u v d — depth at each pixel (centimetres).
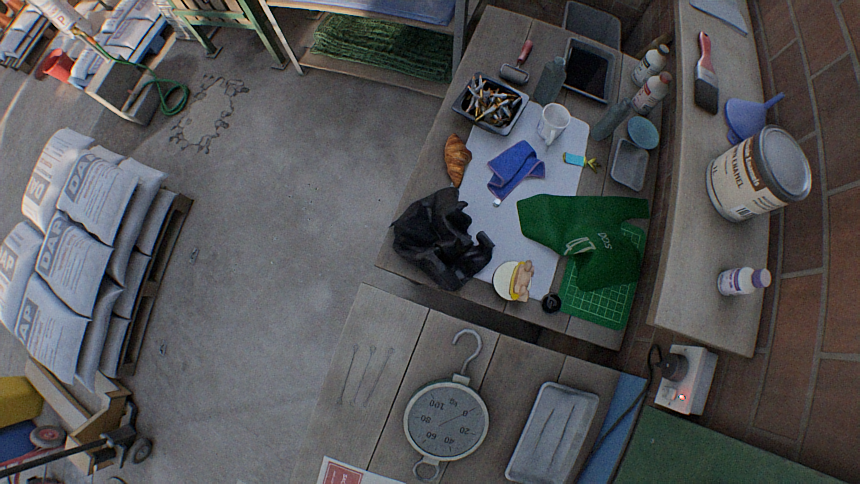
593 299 83.9
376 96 188.8
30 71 224.0
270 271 168.9
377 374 76.1
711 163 43.4
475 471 70.4
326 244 171.1
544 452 70.7
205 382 156.4
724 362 43.6
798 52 38.4
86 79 192.8
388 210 174.0
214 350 160.3
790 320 33.0
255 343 161.0
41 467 139.5
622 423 63.7
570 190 90.4
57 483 133.2
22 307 109.7
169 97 197.5
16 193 189.4
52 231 118.2
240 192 178.8
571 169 91.7
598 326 82.7
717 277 40.4
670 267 41.0
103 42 194.2
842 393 22.0
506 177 88.2
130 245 138.3
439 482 70.5
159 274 167.9
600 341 81.8
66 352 109.5
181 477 143.5
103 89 159.6
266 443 149.5
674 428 45.5
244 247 171.9
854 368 21.6
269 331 162.3
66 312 112.4
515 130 94.5
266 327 162.7
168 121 192.8
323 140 183.7
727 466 31.3
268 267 169.3
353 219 173.5
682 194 43.2
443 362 76.4
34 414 143.6
